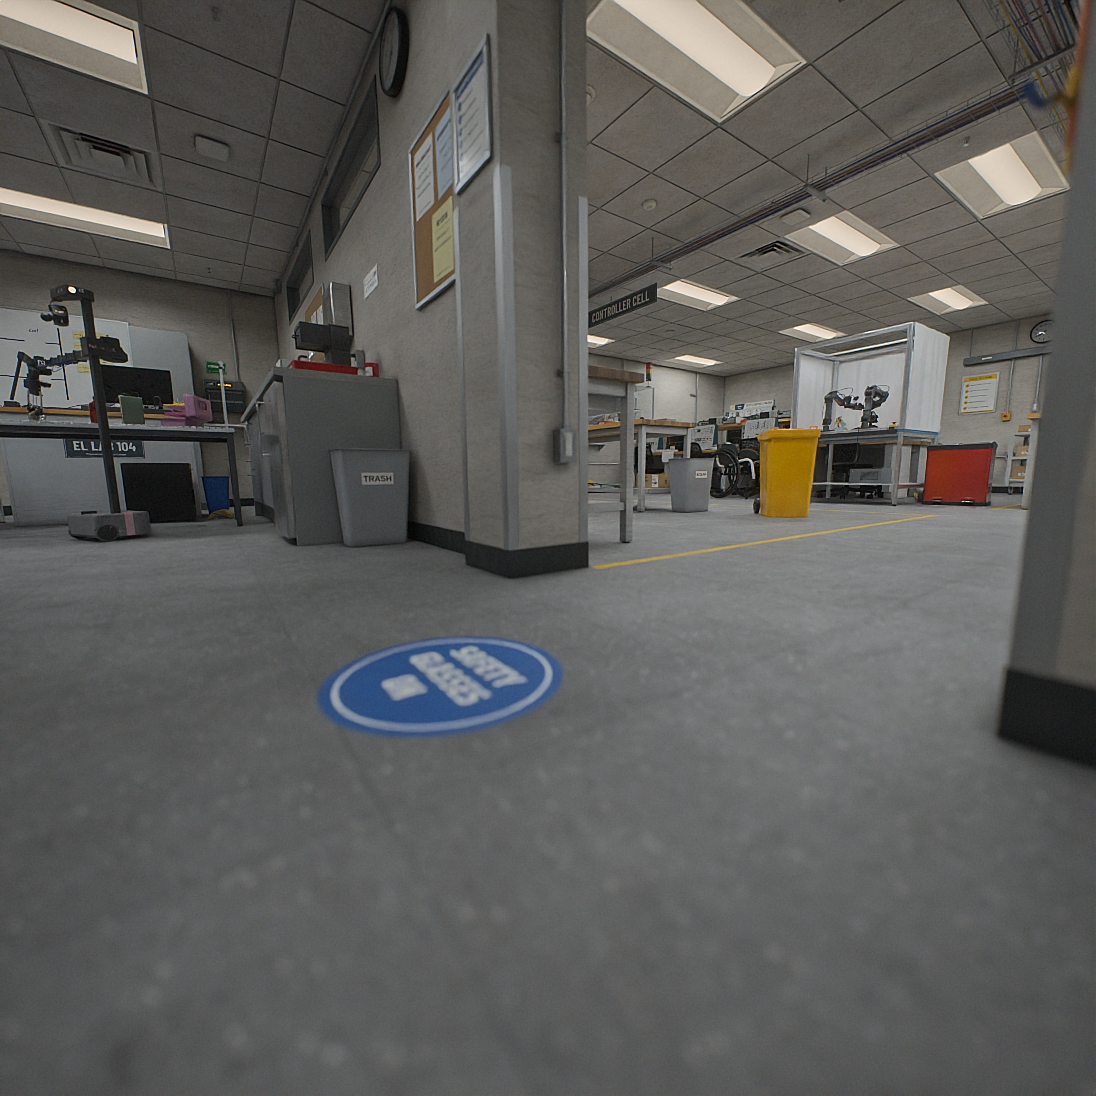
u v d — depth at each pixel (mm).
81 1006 334
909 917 395
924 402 5115
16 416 3776
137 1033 318
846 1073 293
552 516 1779
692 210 4271
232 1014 328
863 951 367
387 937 382
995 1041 308
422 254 2307
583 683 844
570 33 1603
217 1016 327
